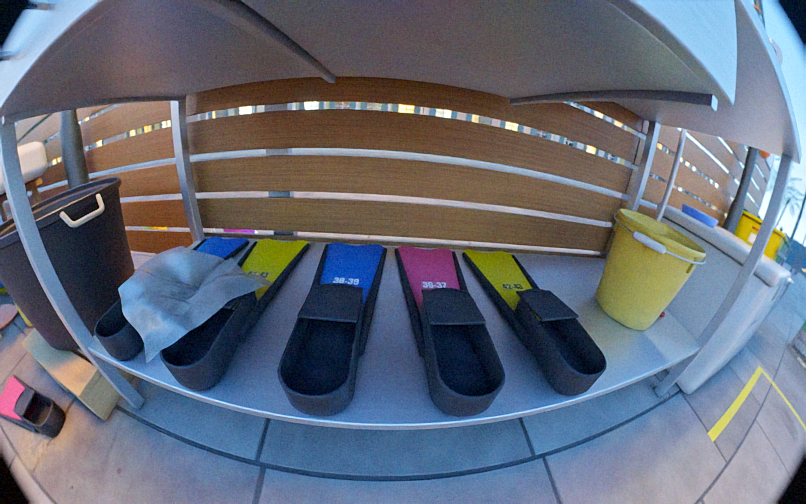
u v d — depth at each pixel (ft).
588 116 2.046
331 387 1.090
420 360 1.325
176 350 0.971
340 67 1.319
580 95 1.008
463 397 0.921
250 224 2.468
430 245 2.724
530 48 0.663
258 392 0.998
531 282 2.055
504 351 1.409
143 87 0.849
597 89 0.836
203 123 1.875
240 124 1.949
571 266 2.511
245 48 0.768
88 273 1.043
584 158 2.282
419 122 2.099
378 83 1.905
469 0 0.439
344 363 1.233
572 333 1.402
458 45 0.802
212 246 2.124
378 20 0.627
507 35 0.609
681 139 1.632
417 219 2.568
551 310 1.432
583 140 2.181
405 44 0.866
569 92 1.092
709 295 1.466
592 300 1.933
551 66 0.776
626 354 1.323
